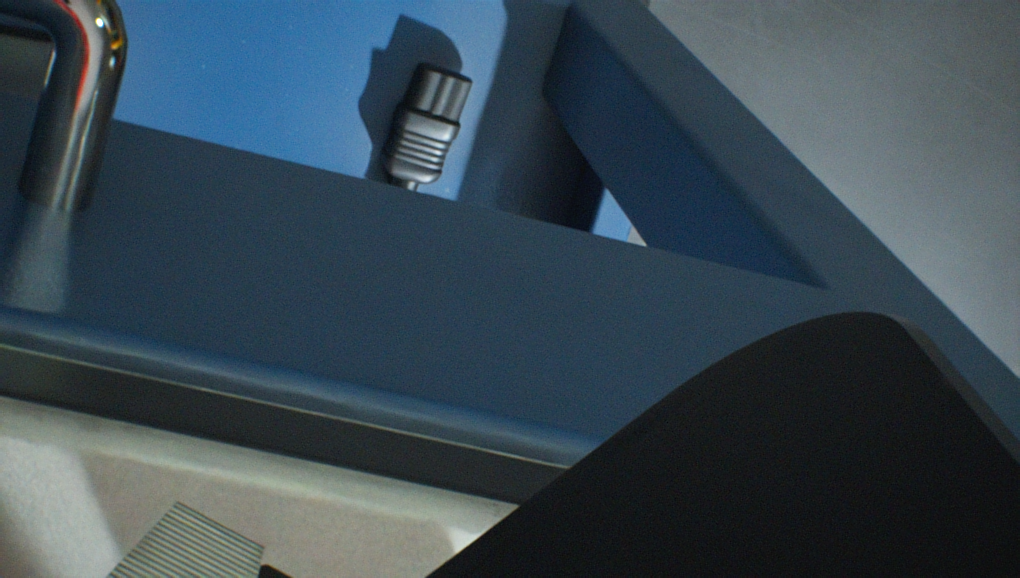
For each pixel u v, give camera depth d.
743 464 0.080
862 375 0.079
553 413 0.306
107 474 0.263
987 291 1.222
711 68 1.162
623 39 0.646
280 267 0.332
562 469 0.291
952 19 1.174
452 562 0.089
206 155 0.378
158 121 0.679
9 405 0.262
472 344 0.324
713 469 0.081
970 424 0.071
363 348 0.309
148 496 0.264
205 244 0.332
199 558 0.073
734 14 1.155
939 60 1.179
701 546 0.077
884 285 0.459
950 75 1.182
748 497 0.077
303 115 0.685
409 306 0.332
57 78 0.324
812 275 0.453
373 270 0.343
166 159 0.368
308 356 0.299
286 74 0.681
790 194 0.514
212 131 0.683
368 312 0.324
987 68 1.184
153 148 0.372
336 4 0.677
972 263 1.215
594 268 0.380
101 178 0.348
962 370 0.414
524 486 0.282
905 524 0.069
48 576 0.265
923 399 0.075
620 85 0.612
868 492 0.072
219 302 0.310
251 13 0.674
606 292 0.368
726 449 0.082
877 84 1.178
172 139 0.381
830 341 0.083
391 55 0.684
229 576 0.073
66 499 0.263
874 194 1.196
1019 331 1.231
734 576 0.073
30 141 0.329
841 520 0.072
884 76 1.177
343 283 0.333
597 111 0.629
